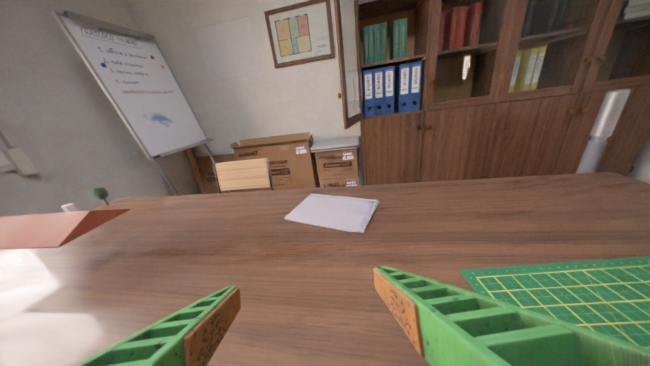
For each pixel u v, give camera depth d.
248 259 0.430
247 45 1.963
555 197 0.488
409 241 0.416
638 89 1.336
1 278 0.485
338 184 2.045
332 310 0.302
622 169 1.537
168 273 0.424
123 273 0.443
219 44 1.999
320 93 2.035
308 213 0.560
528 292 0.285
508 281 0.304
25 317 0.367
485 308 0.051
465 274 0.324
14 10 1.309
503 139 1.583
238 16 1.876
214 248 0.482
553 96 1.423
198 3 1.885
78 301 0.385
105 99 1.757
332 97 2.032
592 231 0.375
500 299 0.281
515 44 1.342
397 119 1.646
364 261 0.382
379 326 0.273
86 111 1.630
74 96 1.565
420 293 0.060
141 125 1.587
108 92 1.425
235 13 1.870
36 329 0.341
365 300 0.310
